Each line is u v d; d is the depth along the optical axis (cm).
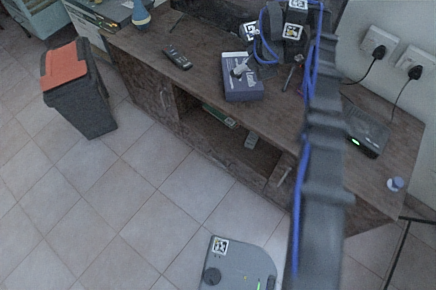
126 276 107.2
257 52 49.1
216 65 96.1
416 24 64.7
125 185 129.5
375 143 74.3
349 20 78.2
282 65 96.5
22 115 153.0
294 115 84.5
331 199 22.7
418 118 85.5
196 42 103.1
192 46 101.8
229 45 102.1
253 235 117.3
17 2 136.4
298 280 19.3
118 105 155.7
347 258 110.6
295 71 94.9
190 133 122.1
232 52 91.9
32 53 185.3
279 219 121.0
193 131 117.7
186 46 101.9
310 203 23.0
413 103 83.0
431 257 108.5
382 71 83.2
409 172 73.7
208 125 116.8
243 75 86.0
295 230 21.2
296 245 20.6
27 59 181.8
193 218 121.5
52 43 190.6
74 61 105.3
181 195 127.2
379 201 69.2
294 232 21.1
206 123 117.3
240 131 115.2
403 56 71.3
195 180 131.3
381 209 68.0
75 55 107.3
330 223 22.0
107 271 107.9
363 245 113.3
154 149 140.2
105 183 129.9
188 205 124.7
